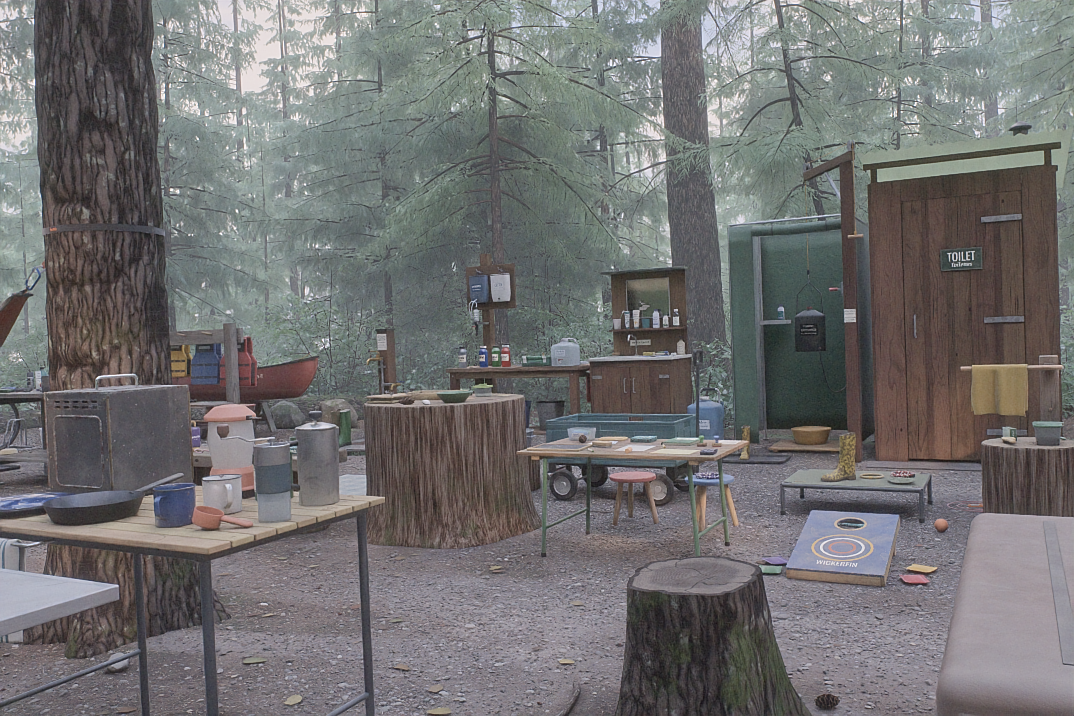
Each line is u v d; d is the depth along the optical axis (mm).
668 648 2252
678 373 7800
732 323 7678
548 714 2600
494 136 12546
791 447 7764
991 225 6551
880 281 6921
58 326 3414
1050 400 4971
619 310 8389
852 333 6990
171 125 17448
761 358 8610
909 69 16602
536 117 13041
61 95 3360
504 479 4909
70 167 3363
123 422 2248
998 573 1004
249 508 2069
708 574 2387
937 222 6717
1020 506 4444
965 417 6685
